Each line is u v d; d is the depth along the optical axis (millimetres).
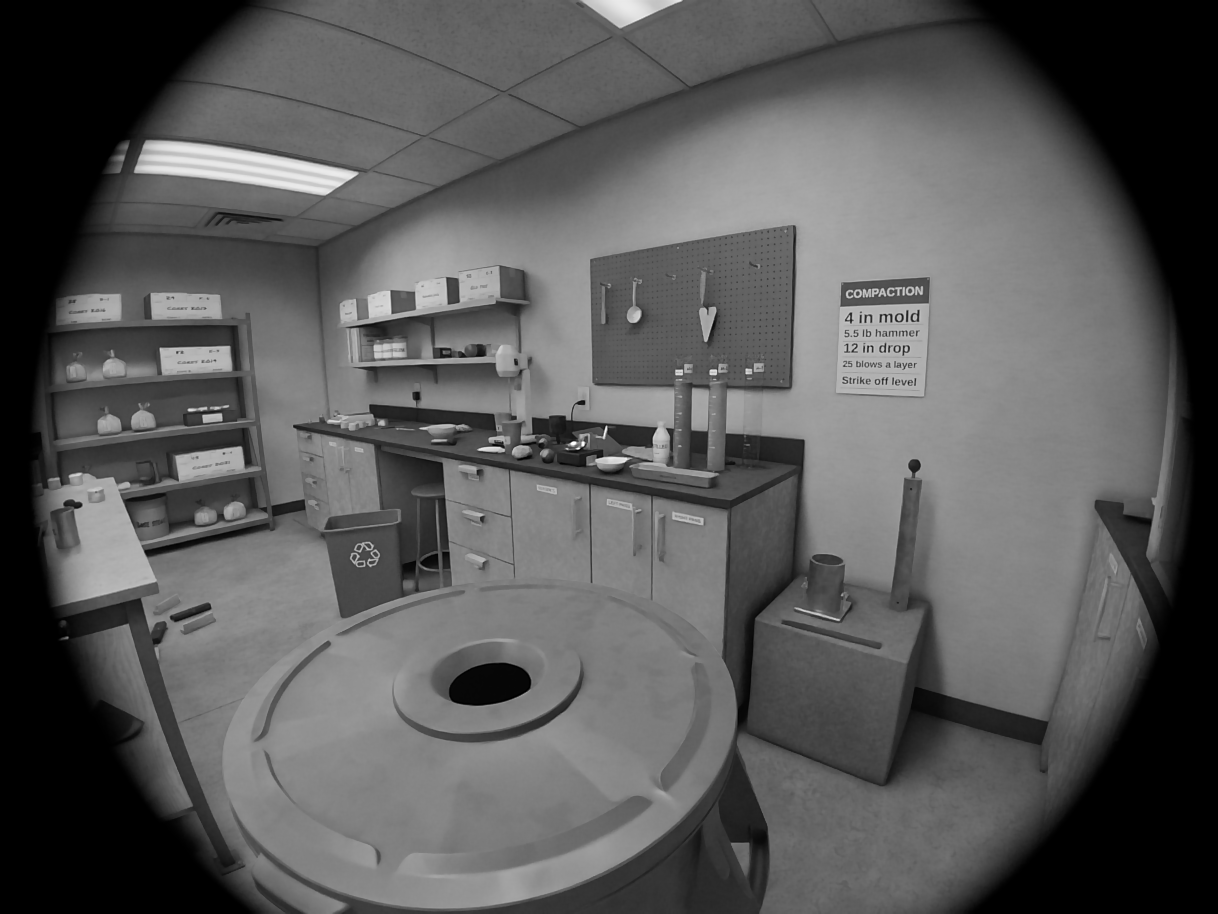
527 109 2144
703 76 1881
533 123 2287
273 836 422
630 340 2347
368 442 2857
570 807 484
